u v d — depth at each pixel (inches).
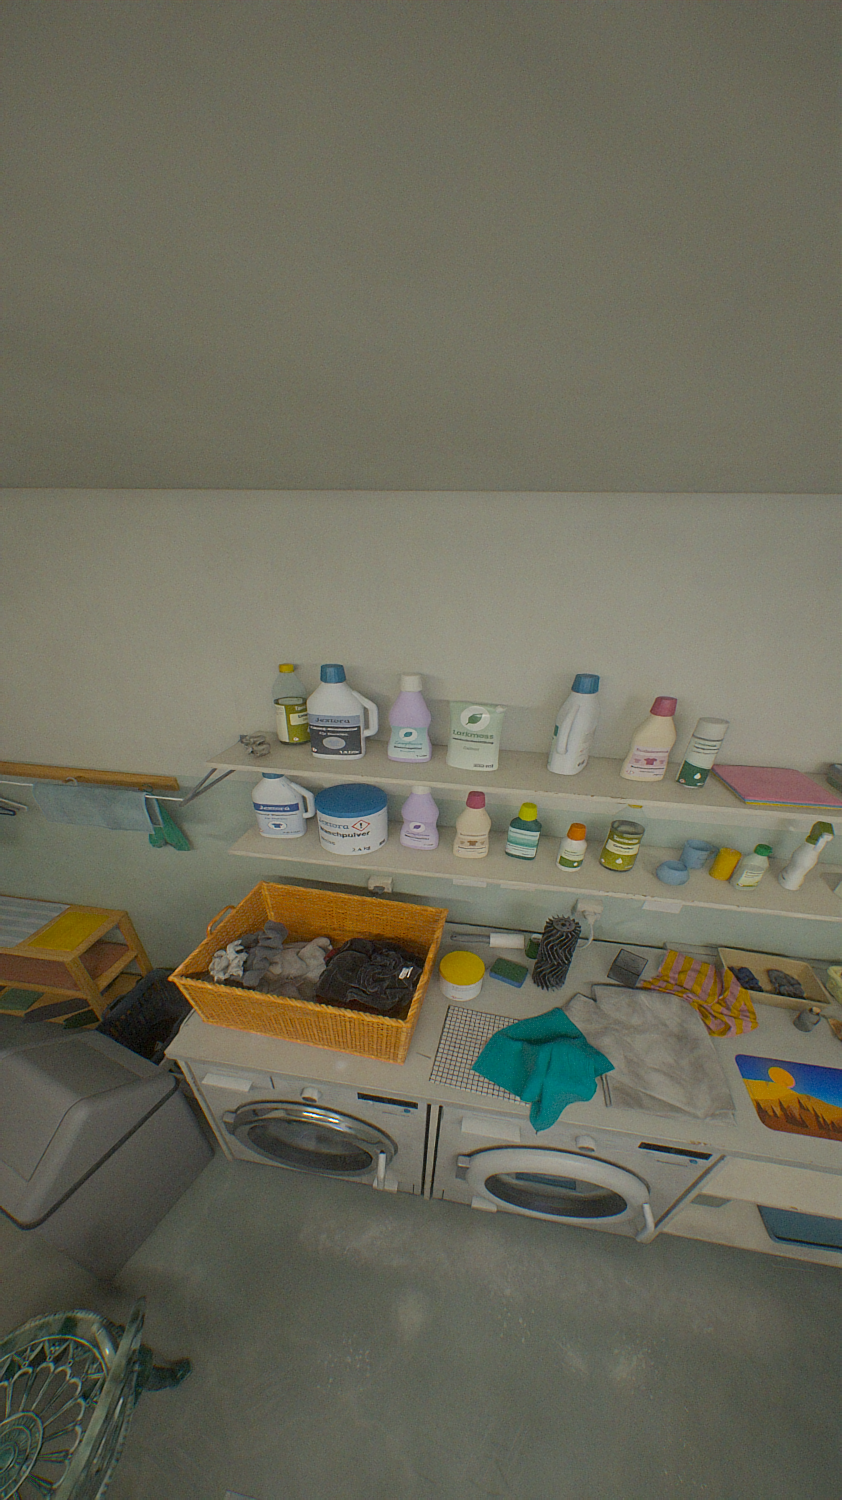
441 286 10.11
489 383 15.39
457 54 5.51
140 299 10.94
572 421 19.11
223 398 17.51
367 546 41.04
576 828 46.19
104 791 46.49
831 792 41.94
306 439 23.06
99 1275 50.27
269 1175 61.19
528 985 54.30
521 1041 46.55
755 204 7.63
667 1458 42.41
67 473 34.50
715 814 50.13
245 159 7.04
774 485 31.68
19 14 5.23
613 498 36.47
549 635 42.76
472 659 45.05
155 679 51.68
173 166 7.20
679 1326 49.85
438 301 10.68
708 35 5.25
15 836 70.24
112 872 71.36
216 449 25.68
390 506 39.10
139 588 46.29
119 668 51.62
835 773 43.16
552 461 26.36
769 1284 52.97
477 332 12.05
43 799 47.64
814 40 5.27
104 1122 44.37
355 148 6.80
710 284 9.78
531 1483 41.08
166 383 16.16
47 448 26.55
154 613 47.48
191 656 49.47
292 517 40.70
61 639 50.76
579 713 40.62
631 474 29.34
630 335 11.99
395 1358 47.36
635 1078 44.12
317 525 40.74
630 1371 46.97
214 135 6.65
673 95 5.92
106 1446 30.04
